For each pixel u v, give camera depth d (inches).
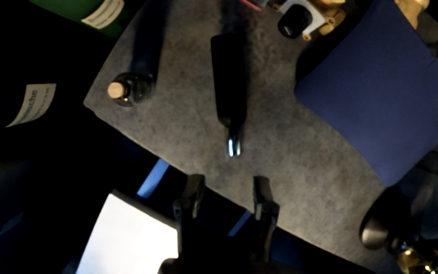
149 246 16.15
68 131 28.34
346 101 11.37
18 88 13.46
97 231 15.83
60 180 30.01
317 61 12.39
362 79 10.65
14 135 19.24
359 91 10.97
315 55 12.32
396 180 13.15
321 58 12.36
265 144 13.25
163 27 11.79
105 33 26.57
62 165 28.17
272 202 5.89
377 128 11.64
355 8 11.71
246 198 13.87
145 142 13.01
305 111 12.94
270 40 12.11
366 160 13.02
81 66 23.66
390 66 9.93
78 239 54.85
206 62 12.26
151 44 11.96
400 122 11.12
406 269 13.74
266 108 12.85
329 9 10.04
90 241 16.04
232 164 13.42
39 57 16.09
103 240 16.01
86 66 25.02
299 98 12.14
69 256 51.60
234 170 13.49
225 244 3.12
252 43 12.12
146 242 16.07
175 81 12.41
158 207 17.46
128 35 11.79
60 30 23.80
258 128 13.05
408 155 11.89
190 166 13.37
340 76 10.87
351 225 14.72
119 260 16.44
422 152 11.72
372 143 12.12
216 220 43.25
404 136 11.42
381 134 11.73
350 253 15.33
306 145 13.34
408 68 9.70
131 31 11.76
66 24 24.17
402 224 12.08
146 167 22.32
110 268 16.63
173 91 12.51
